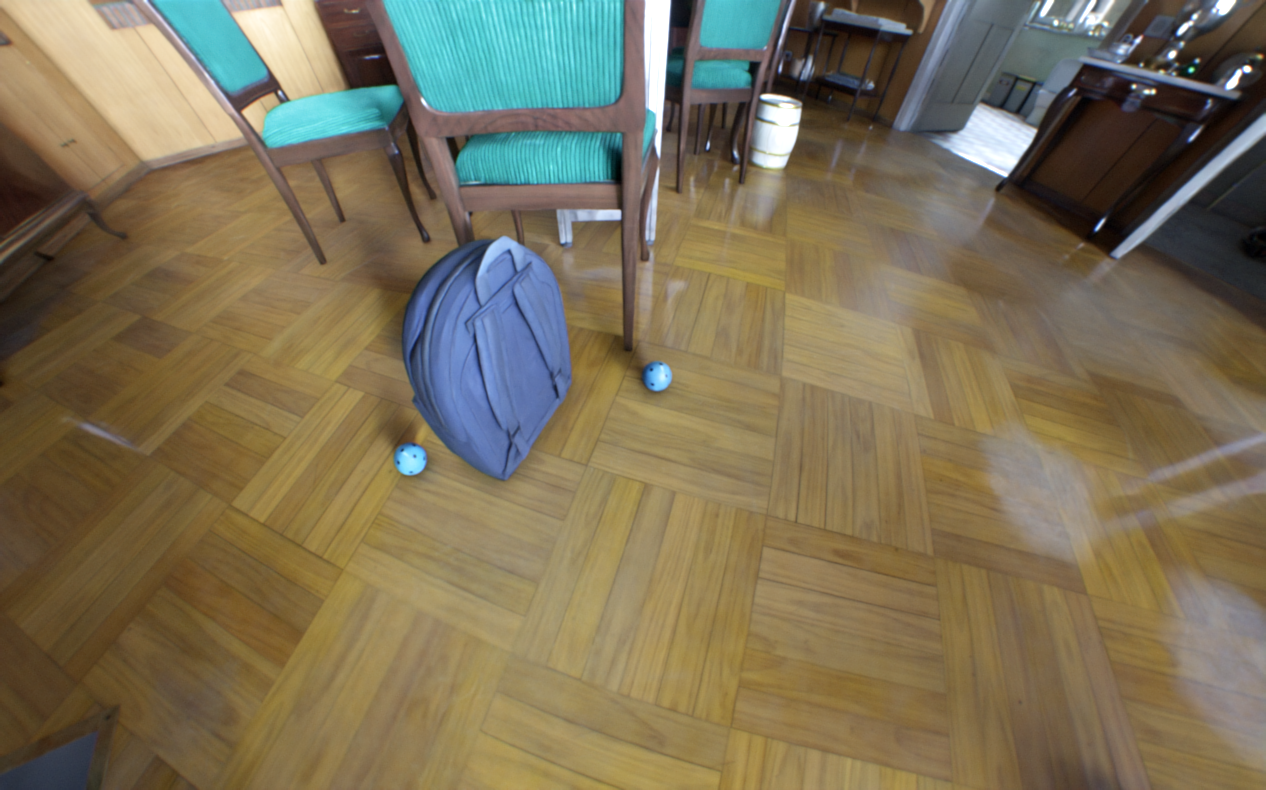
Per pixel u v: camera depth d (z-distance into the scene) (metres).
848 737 0.505
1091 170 1.806
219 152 2.309
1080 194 1.895
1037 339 1.110
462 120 0.546
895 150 2.328
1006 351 1.062
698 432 0.851
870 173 1.959
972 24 2.160
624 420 0.866
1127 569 0.644
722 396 0.912
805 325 1.079
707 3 1.016
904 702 0.530
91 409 0.840
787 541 0.705
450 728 0.506
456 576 0.650
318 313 1.089
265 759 0.456
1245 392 0.998
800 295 1.166
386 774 0.462
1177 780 0.436
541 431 0.844
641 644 0.596
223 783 0.432
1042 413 0.909
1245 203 2.190
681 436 0.845
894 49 2.464
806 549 0.695
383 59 2.245
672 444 0.832
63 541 0.622
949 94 2.609
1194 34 1.209
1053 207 1.954
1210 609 0.587
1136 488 0.764
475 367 0.541
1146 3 1.370
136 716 0.466
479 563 0.667
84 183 1.671
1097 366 1.042
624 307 0.883
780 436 0.849
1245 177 2.122
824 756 0.491
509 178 0.664
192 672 0.512
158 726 0.463
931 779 0.464
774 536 0.711
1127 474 0.789
